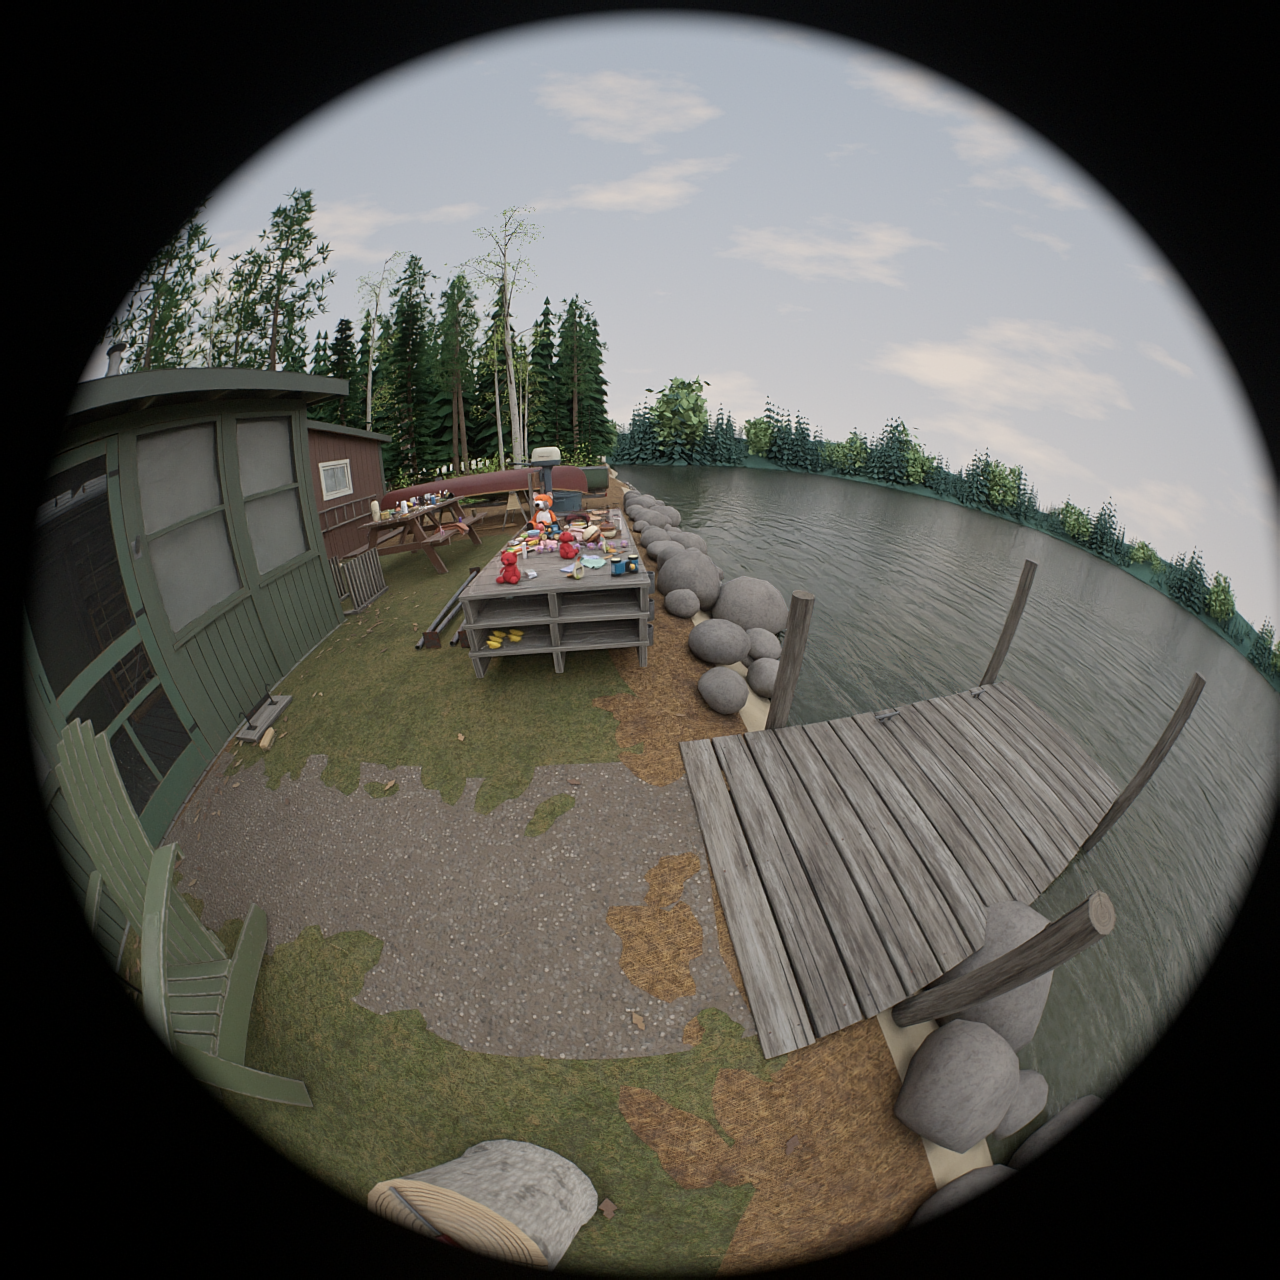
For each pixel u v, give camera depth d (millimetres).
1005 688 1738
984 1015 375
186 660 844
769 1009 584
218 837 630
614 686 1865
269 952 395
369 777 1194
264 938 418
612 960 734
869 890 858
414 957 627
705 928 824
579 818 1164
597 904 887
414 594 3100
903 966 606
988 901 688
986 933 589
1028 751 1239
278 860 712
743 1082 409
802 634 1341
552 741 1500
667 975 698
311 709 1515
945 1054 276
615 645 1774
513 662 2049
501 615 1705
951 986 414
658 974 701
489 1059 420
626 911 871
